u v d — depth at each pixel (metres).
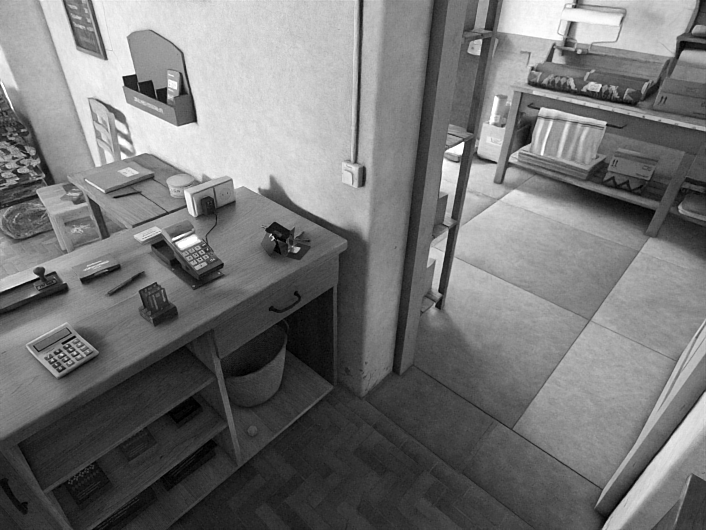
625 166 3.505
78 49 2.628
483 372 2.310
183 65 1.944
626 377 2.302
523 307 2.725
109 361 1.132
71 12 2.499
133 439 1.518
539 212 3.679
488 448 1.966
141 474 1.452
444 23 1.334
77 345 1.152
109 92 2.646
